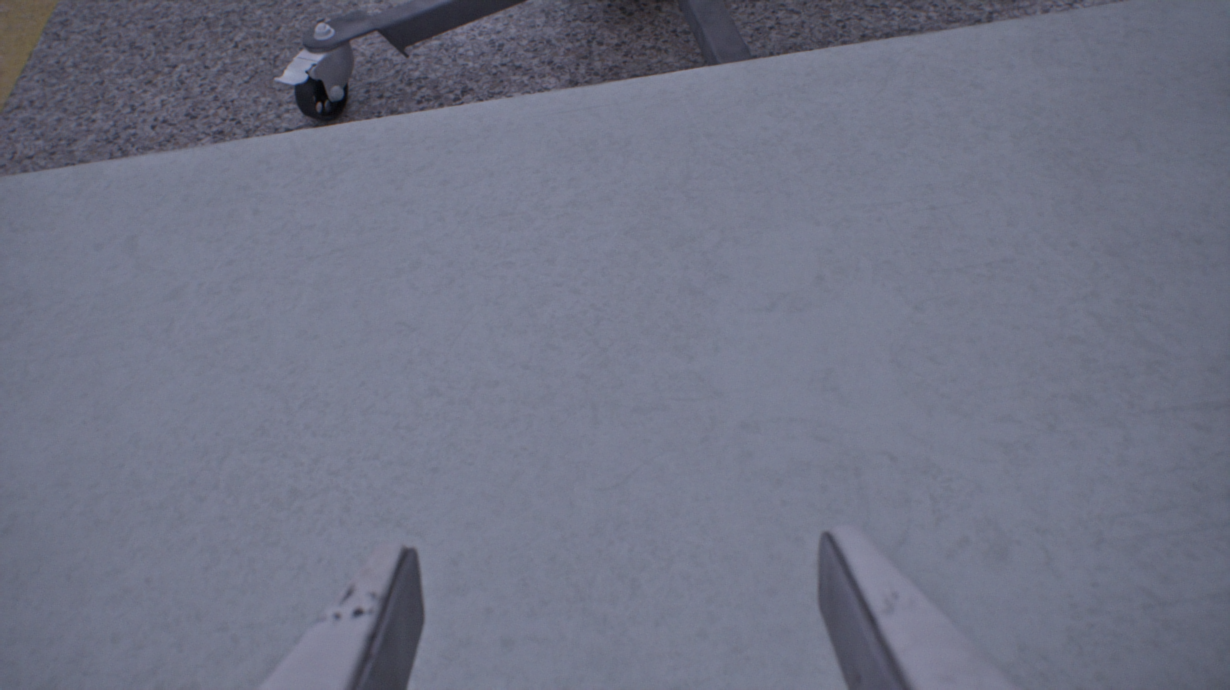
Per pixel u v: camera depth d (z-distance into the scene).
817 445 0.241
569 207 0.311
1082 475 0.228
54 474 0.260
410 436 0.256
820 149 0.318
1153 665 0.197
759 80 0.347
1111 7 0.355
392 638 0.104
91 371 0.284
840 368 0.257
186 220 0.327
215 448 0.260
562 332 0.275
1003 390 0.247
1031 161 0.304
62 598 0.234
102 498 0.253
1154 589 0.208
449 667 0.212
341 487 0.247
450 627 0.219
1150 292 0.263
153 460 0.260
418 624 0.118
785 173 0.312
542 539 0.231
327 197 0.328
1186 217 0.281
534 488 0.241
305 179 0.336
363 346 0.280
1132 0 0.357
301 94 1.397
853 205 0.298
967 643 0.095
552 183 0.320
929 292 0.271
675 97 0.346
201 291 0.303
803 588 0.216
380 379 0.271
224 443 0.261
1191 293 0.261
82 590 0.235
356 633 0.101
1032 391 0.245
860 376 0.254
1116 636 0.202
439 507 0.240
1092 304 0.262
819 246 0.288
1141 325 0.256
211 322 0.293
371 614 0.105
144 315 0.298
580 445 0.249
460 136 0.343
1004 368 0.251
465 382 0.267
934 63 0.343
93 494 0.254
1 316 0.304
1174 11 0.350
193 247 0.317
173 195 0.337
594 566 0.225
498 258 0.299
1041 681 0.198
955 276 0.274
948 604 0.210
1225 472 0.225
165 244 0.320
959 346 0.257
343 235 0.314
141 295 0.304
